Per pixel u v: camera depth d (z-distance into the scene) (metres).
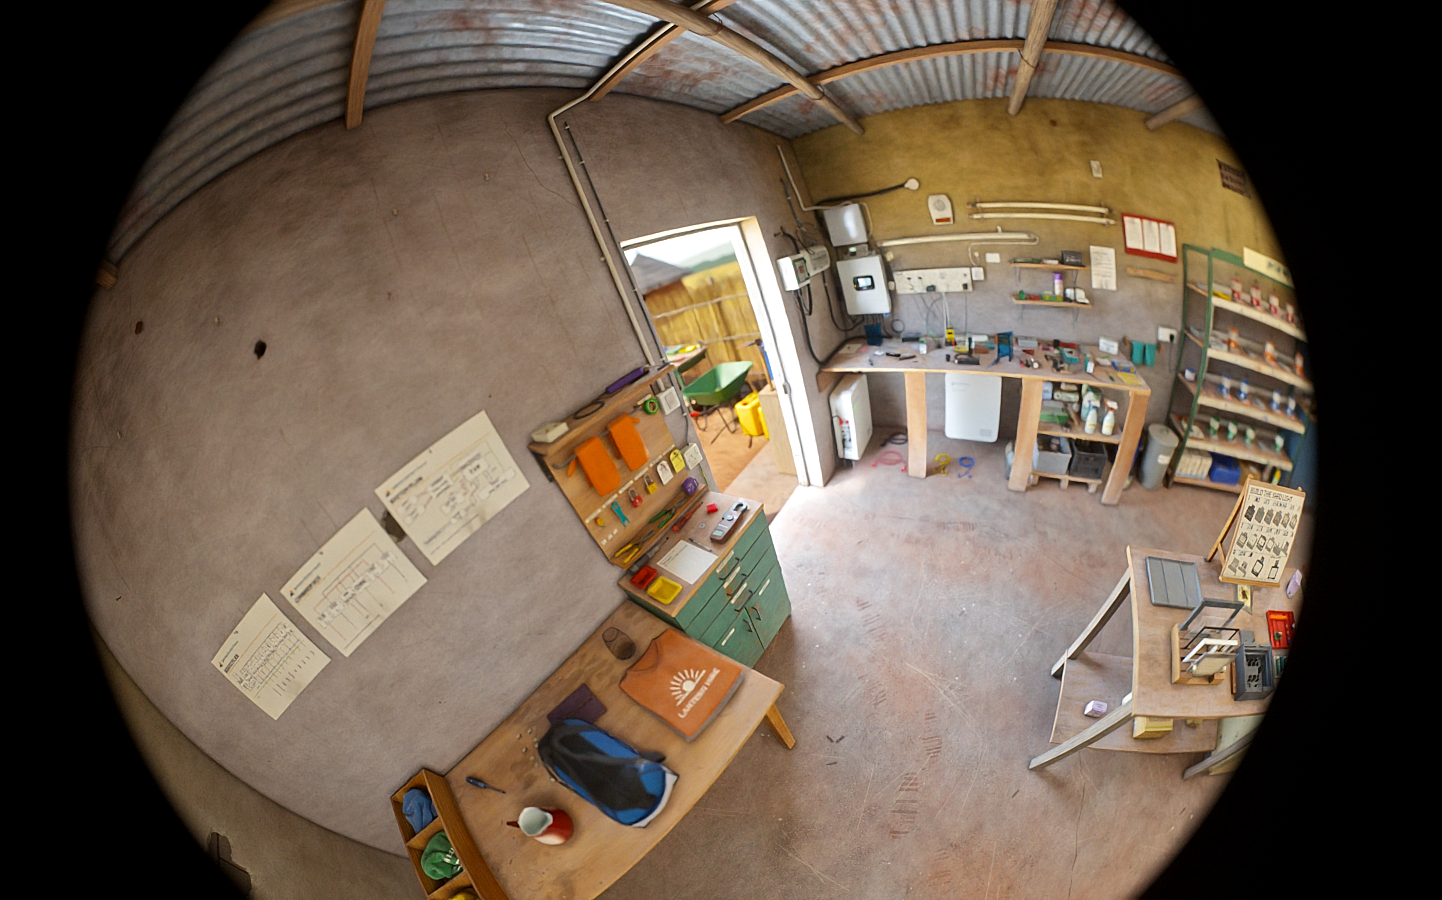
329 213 0.452
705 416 4.346
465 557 0.921
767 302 2.092
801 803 1.012
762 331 2.253
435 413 0.825
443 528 0.864
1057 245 1.226
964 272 1.833
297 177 0.320
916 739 1.052
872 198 1.958
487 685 0.966
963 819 0.629
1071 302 1.275
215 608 0.280
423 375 0.783
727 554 1.335
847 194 2.052
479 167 0.736
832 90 1.173
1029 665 1.014
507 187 0.825
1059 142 0.740
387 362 0.700
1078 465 1.574
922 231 1.886
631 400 1.295
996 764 0.750
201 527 0.278
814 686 1.497
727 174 1.542
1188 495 0.789
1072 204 0.962
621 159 1.093
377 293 0.637
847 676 1.472
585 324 1.135
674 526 1.490
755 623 1.580
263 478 0.452
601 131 0.995
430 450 0.811
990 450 2.279
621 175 1.112
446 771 0.798
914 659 1.383
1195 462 0.722
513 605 1.045
